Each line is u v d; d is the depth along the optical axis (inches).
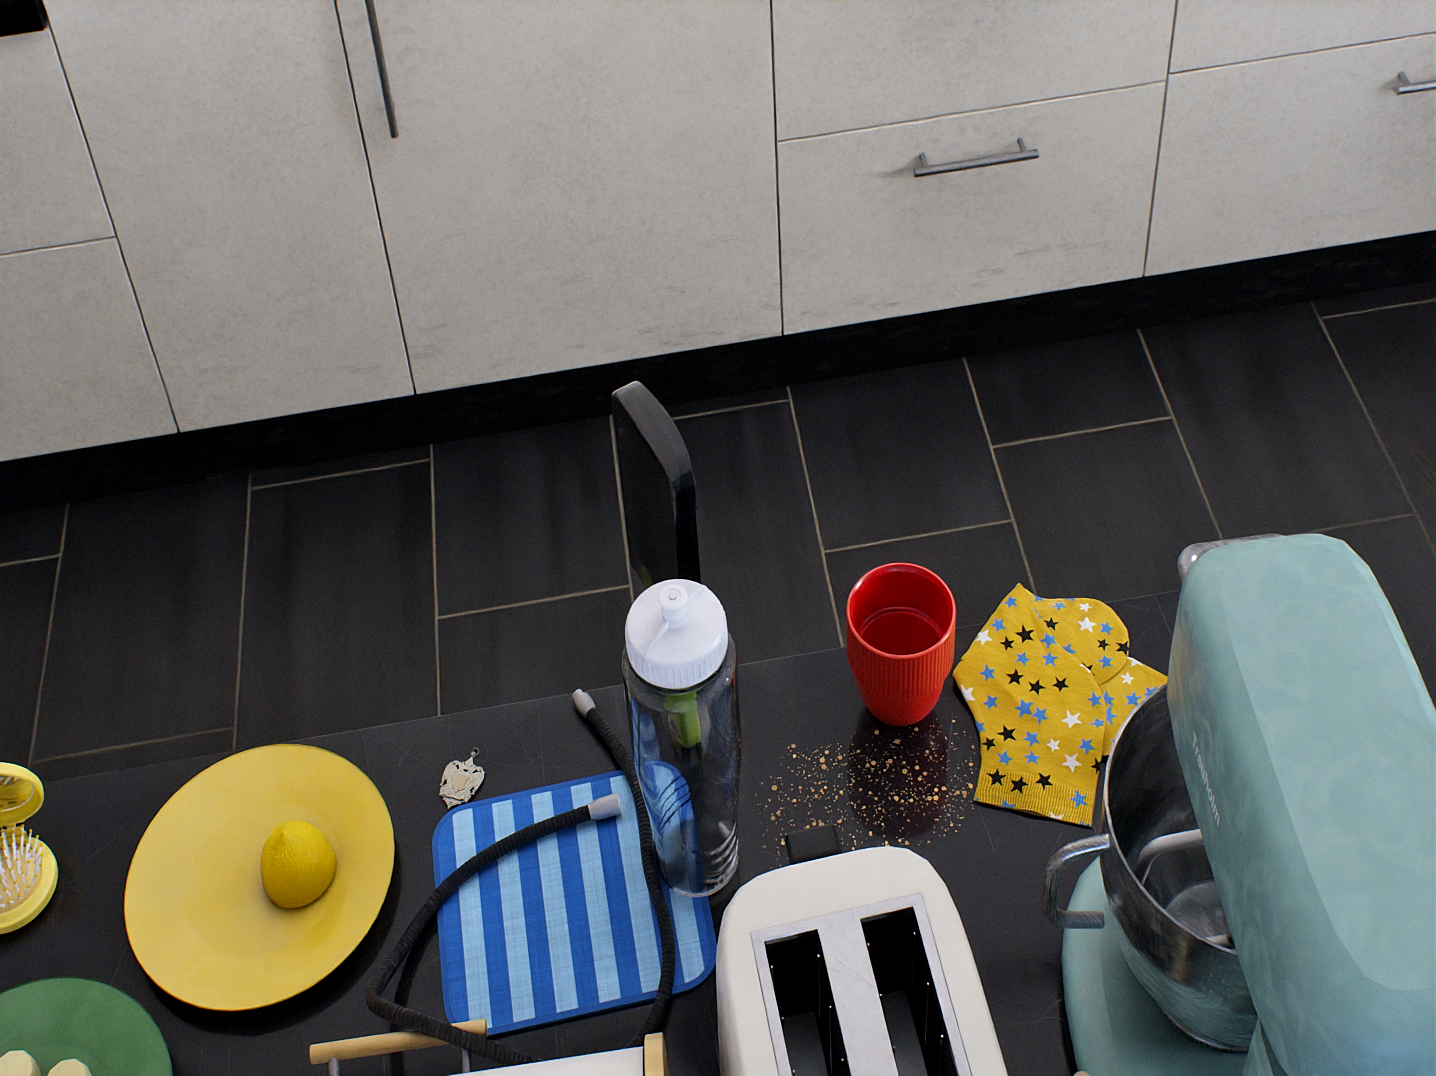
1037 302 117.99
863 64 102.05
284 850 53.26
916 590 55.94
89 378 108.19
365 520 114.53
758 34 99.94
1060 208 110.26
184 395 109.95
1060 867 45.35
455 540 112.94
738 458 115.69
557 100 100.78
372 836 54.96
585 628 107.80
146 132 98.51
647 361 116.58
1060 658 57.56
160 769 57.68
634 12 98.05
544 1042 50.85
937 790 55.15
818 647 105.71
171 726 105.34
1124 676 57.26
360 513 114.94
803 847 46.64
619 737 57.24
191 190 101.14
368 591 110.80
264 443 116.44
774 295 111.40
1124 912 45.03
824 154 105.46
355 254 105.30
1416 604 104.69
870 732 56.70
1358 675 39.58
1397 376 116.23
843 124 104.35
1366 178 112.07
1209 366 117.96
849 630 54.38
